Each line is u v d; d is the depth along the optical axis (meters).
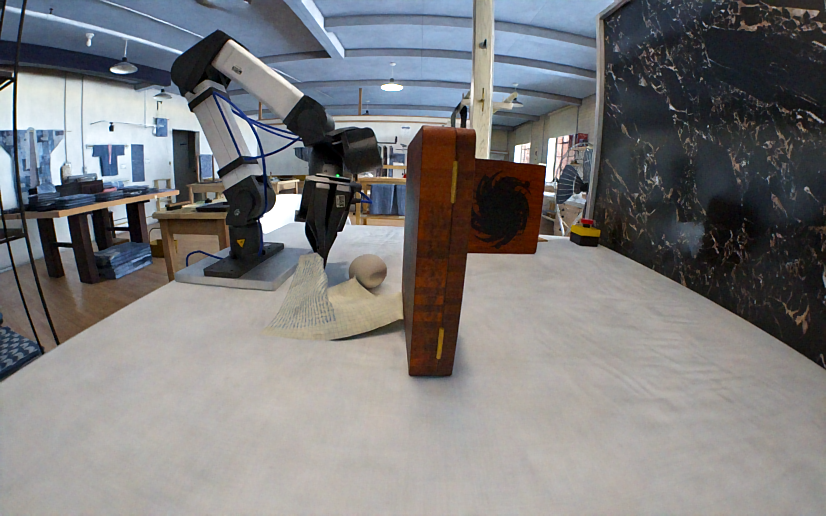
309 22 2.746
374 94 6.843
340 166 0.475
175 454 0.161
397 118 6.369
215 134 0.455
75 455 0.131
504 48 3.590
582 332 0.353
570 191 1.251
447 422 0.220
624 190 0.748
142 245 2.771
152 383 0.225
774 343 0.271
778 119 0.265
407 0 2.557
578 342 0.330
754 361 0.244
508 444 0.195
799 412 0.147
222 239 1.678
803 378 0.187
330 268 0.568
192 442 0.175
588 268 0.624
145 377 0.230
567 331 0.357
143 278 2.510
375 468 0.177
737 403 0.189
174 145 6.838
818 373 0.184
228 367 0.266
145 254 2.823
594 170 0.881
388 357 0.305
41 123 2.572
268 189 0.517
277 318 0.367
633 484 0.145
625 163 0.736
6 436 0.114
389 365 0.292
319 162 0.459
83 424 0.158
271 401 0.230
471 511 0.145
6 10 0.944
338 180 0.417
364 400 0.242
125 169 4.415
